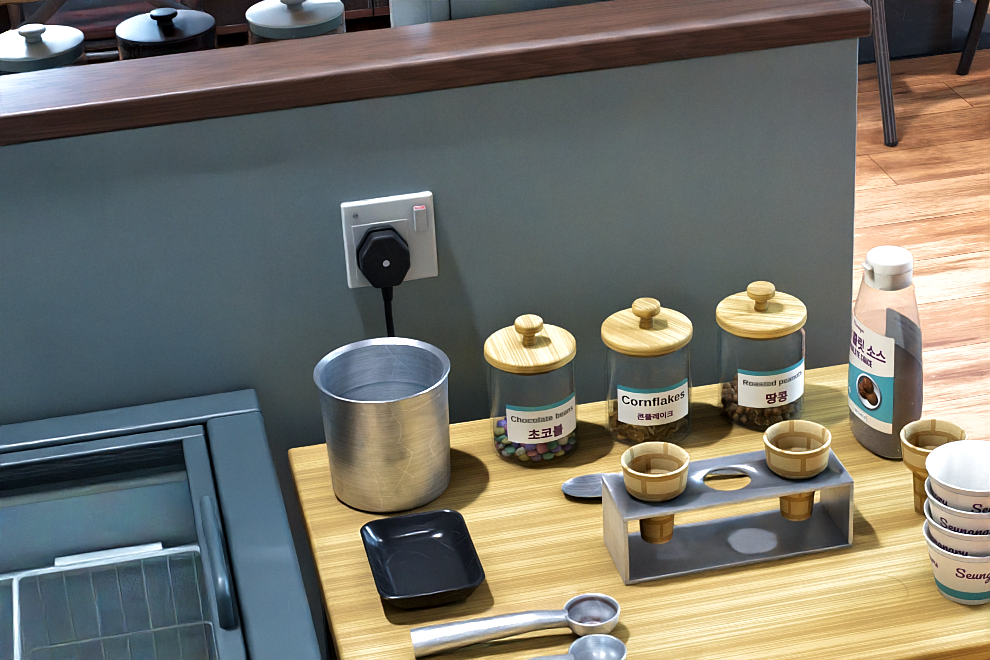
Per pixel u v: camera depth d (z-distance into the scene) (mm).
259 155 1917
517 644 1699
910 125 4761
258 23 2110
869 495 1869
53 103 1864
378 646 1707
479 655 1688
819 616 1710
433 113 1935
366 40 1967
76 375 1974
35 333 1947
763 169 2030
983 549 1676
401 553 1815
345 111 1916
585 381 2092
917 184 4465
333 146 1928
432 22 2046
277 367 2014
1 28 4647
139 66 1939
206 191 1922
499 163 1970
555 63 1934
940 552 1692
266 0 2174
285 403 2033
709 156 2012
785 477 1775
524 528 1853
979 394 3647
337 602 1766
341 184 1946
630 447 1968
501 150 1965
